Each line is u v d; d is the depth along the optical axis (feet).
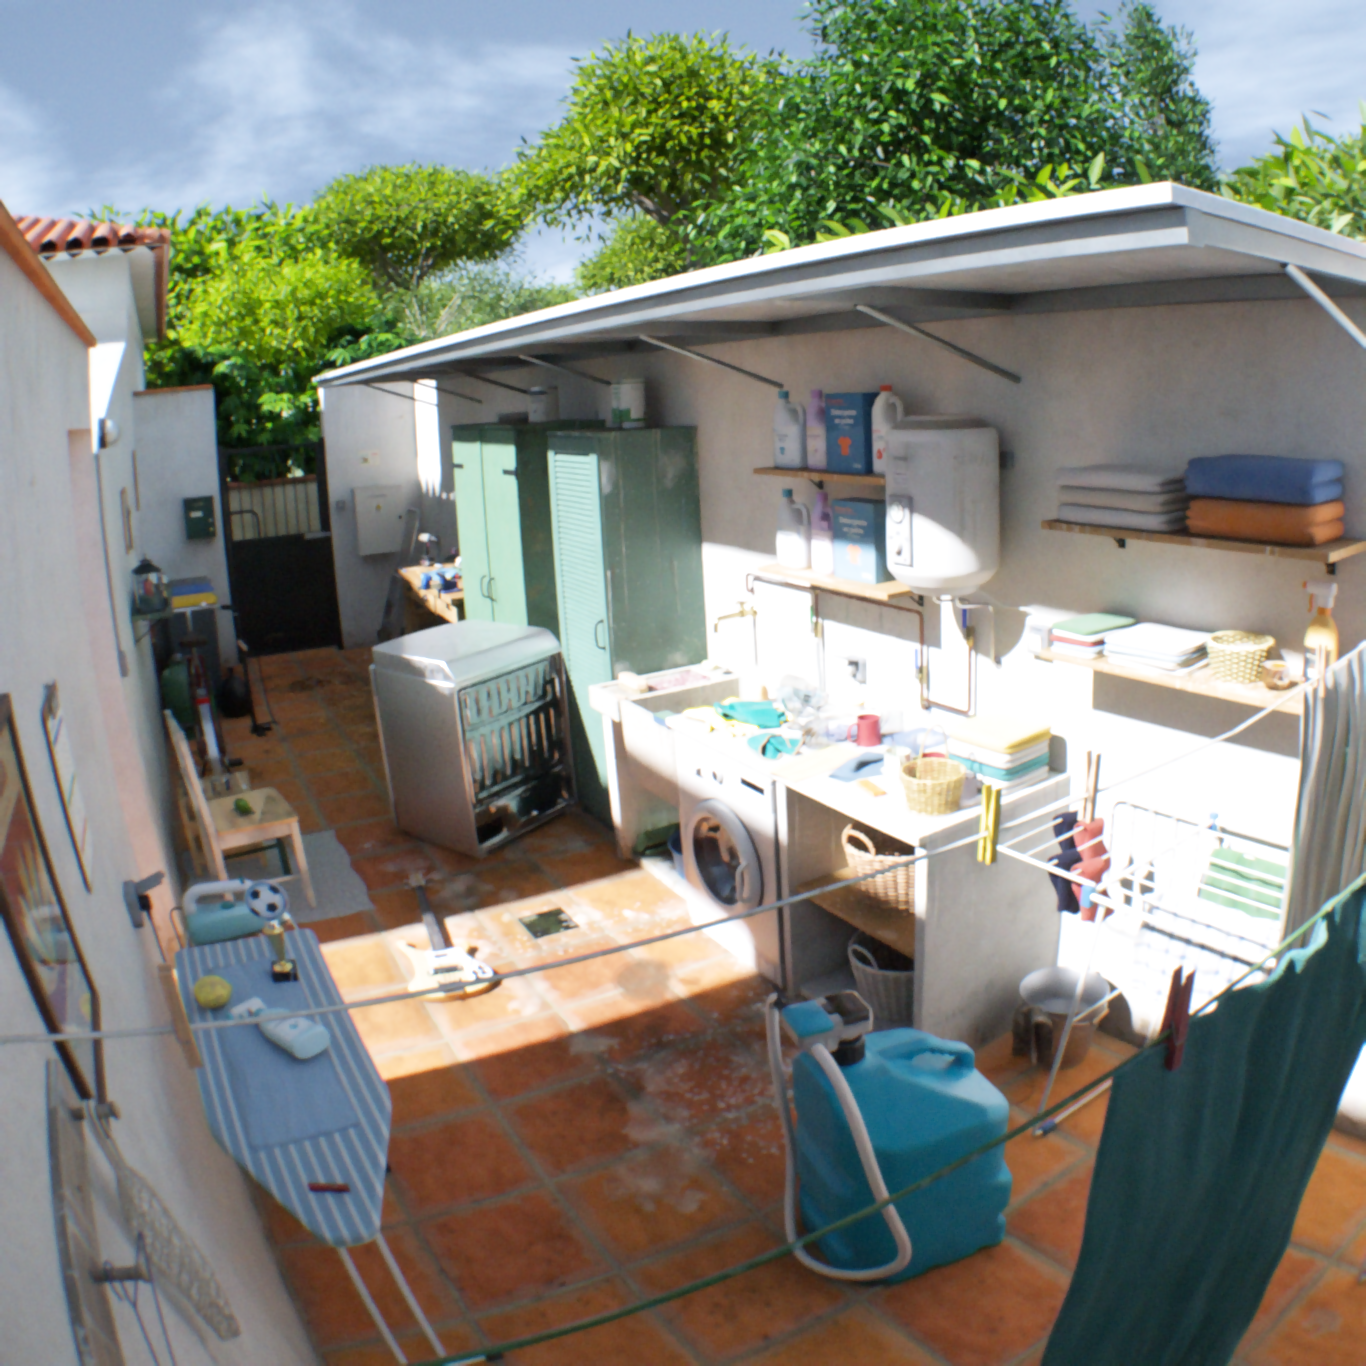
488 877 13.688
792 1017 6.202
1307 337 7.245
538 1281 5.997
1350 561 7.126
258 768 17.569
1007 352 9.937
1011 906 9.411
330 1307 5.200
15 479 4.110
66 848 3.879
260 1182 3.837
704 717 11.924
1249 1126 2.082
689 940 12.037
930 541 9.547
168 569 23.914
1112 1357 1.995
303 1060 5.057
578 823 15.757
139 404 23.080
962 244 5.781
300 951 6.417
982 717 9.952
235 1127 4.245
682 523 14.925
